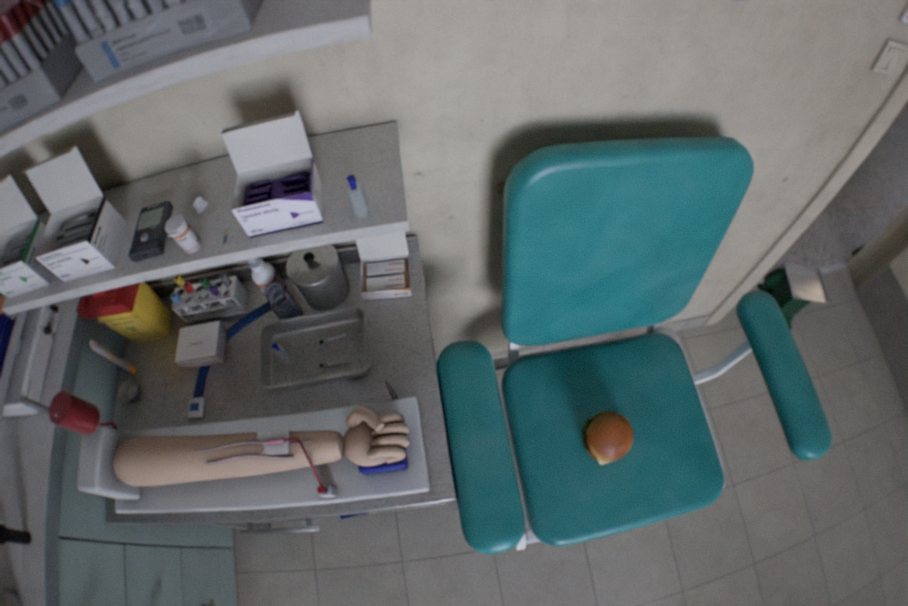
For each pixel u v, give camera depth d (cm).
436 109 63.9
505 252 78.7
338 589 125.5
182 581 91.6
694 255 84.3
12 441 59.7
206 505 67.6
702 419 99.0
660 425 98.3
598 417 92.3
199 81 50.8
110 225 52.7
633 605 120.2
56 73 28.6
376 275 88.5
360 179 58.5
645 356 107.2
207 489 69.0
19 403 57.8
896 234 144.9
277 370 81.7
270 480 70.1
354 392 79.5
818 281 148.4
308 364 82.2
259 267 79.0
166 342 85.1
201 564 102.4
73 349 70.5
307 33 31.0
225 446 63.2
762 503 132.4
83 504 66.8
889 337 151.4
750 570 121.6
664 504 90.0
